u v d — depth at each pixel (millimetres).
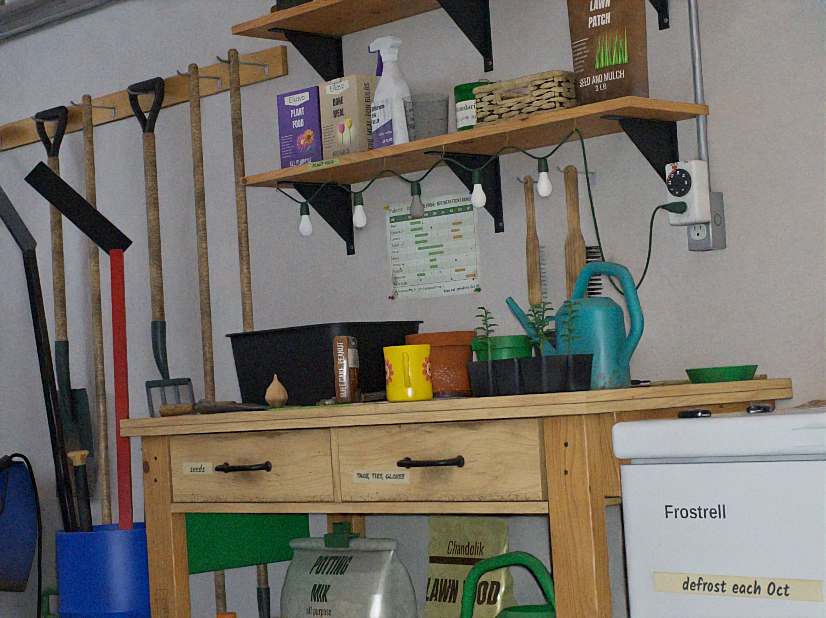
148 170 4459
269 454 3387
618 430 2683
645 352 3439
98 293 4566
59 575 3900
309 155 3940
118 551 3826
